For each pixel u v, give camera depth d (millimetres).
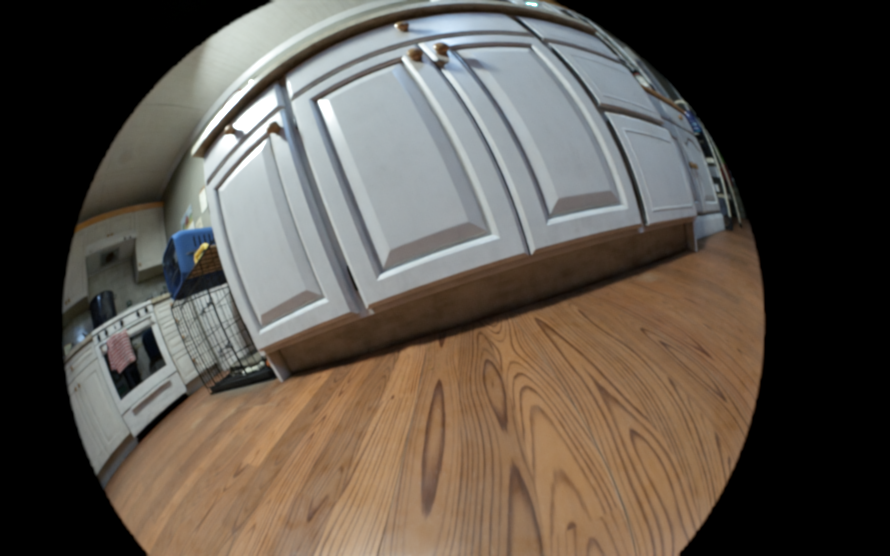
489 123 269
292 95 267
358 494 178
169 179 903
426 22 140
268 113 286
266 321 497
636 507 52
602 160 244
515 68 192
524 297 460
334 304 441
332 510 161
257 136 313
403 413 290
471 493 146
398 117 289
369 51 207
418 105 275
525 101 231
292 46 424
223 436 368
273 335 500
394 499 163
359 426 292
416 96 267
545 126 247
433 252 388
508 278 452
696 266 195
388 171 334
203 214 1027
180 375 1095
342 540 125
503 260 364
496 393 256
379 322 536
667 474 50
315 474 218
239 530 121
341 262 429
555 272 427
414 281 400
